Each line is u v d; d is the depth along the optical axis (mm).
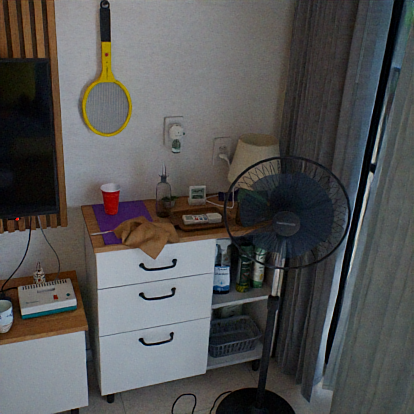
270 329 1991
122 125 2027
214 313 2615
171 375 2231
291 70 2111
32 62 1674
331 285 2069
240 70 2127
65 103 1941
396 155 1694
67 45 1858
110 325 2009
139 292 1991
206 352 2246
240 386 2390
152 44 1960
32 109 1736
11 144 1760
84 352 1975
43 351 1909
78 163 2056
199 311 2134
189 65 2044
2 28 1740
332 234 2001
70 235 2175
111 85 1954
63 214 2096
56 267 2215
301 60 2016
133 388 2187
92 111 1960
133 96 2019
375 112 2042
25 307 1904
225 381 2412
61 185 2042
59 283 2052
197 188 2184
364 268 1935
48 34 1798
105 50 1877
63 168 2016
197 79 2080
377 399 1912
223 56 2077
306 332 2260
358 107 1810
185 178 2250
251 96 2194
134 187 2184
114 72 1955
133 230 1932
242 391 2330
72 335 1923
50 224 2110
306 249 2146
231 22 2030
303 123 2067
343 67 1833
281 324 2419
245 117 2226
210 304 2139
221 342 2457
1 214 1850
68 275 2197
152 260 1950
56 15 1804
